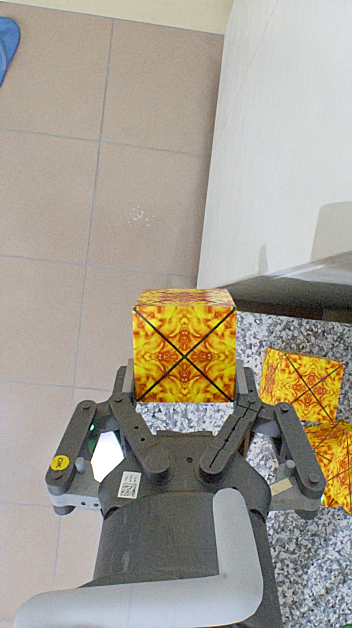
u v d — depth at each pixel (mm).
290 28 516
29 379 1323
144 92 1318
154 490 193
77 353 1331
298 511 204
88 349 1332
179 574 136
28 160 1302
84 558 1352
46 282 1317
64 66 1299
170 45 1318
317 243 358
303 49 455
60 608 81
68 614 79
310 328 474
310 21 441
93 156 1314
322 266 382
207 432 224
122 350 1339
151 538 149
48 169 1306
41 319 1319
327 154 357
